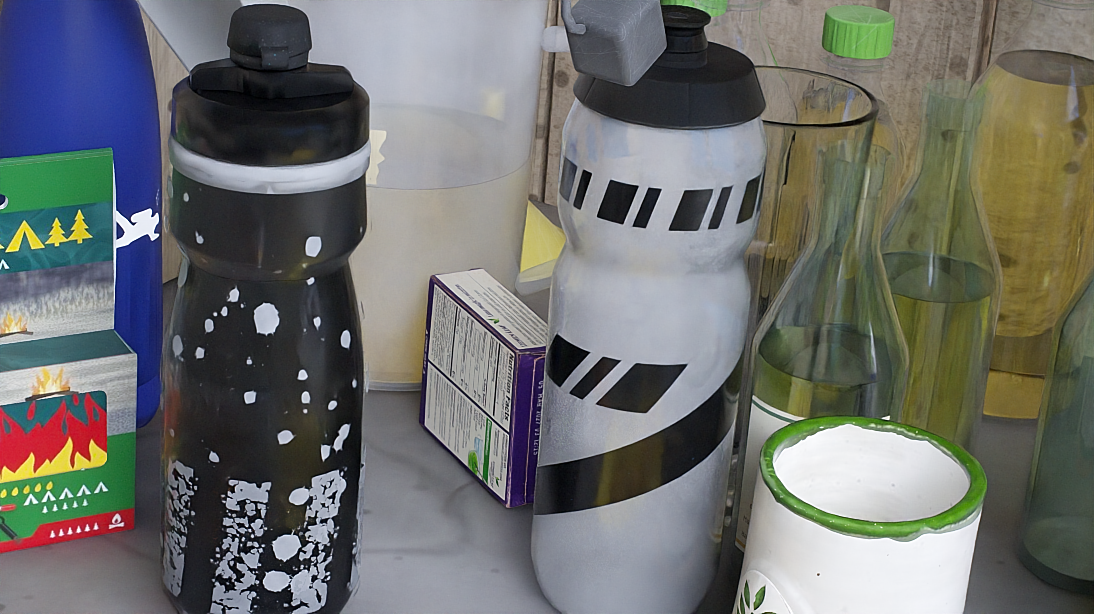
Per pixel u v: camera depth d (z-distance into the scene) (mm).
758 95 792
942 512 757
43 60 891
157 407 978
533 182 1273
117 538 895
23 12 891
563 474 836
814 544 755
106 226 872
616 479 824
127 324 940
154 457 960
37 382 856
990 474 1000
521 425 923
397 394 1032
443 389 975
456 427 969
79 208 864
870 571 752
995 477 998
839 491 829
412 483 955
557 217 1251
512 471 931
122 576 869
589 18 715
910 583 756
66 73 892
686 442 820
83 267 874
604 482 826
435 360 979
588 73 730
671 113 771
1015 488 989
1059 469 1009
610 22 712
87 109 897
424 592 874
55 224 861
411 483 955
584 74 733
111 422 878
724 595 888
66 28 888
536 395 919
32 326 873
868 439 820
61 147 900
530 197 1277
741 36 1175
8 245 856
